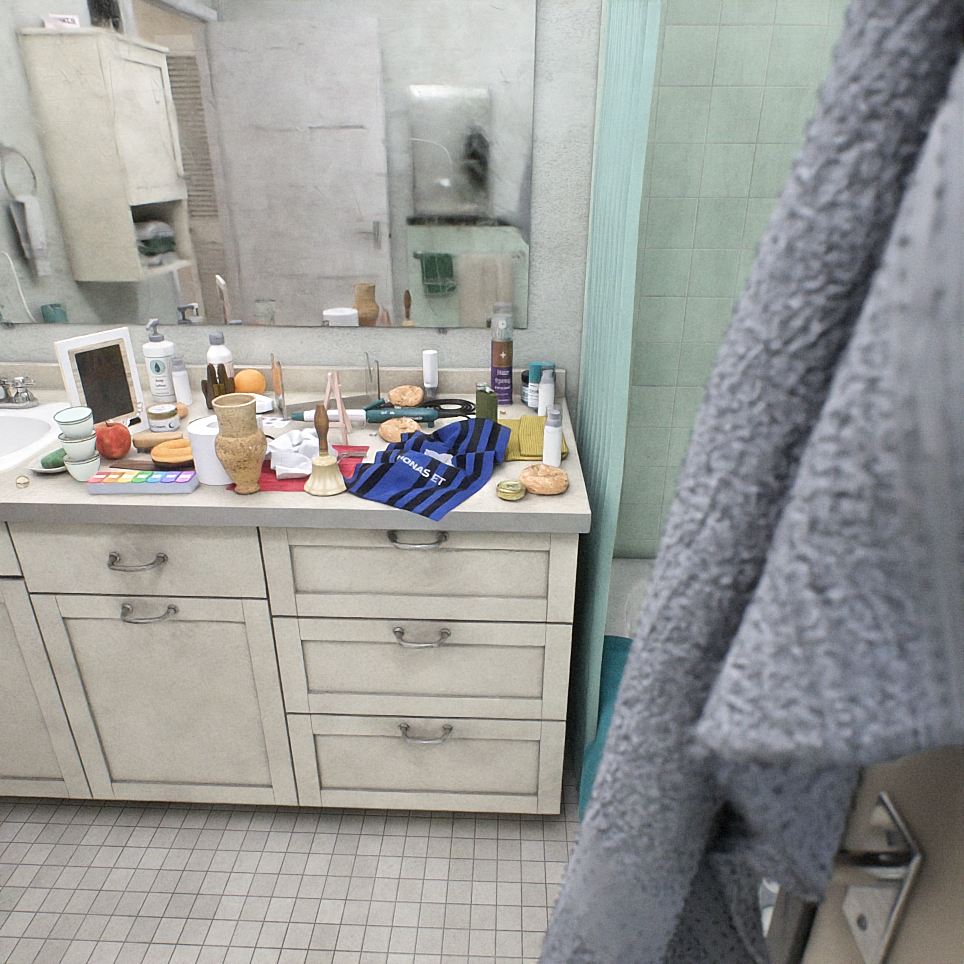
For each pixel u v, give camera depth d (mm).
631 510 1943
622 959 242
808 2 1447
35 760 1553
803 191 164
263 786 1556
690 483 195
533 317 1742
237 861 1565
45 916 1449
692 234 1641
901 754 153
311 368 1798
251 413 1218
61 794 1583
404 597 1331
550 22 1484
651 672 210
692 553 194
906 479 137
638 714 216
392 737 1488
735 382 180
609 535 1273
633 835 226
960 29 144
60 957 1375
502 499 1266
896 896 244
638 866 229
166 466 1359
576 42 1497
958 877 218
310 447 1383
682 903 245
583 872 245
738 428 180
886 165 153
